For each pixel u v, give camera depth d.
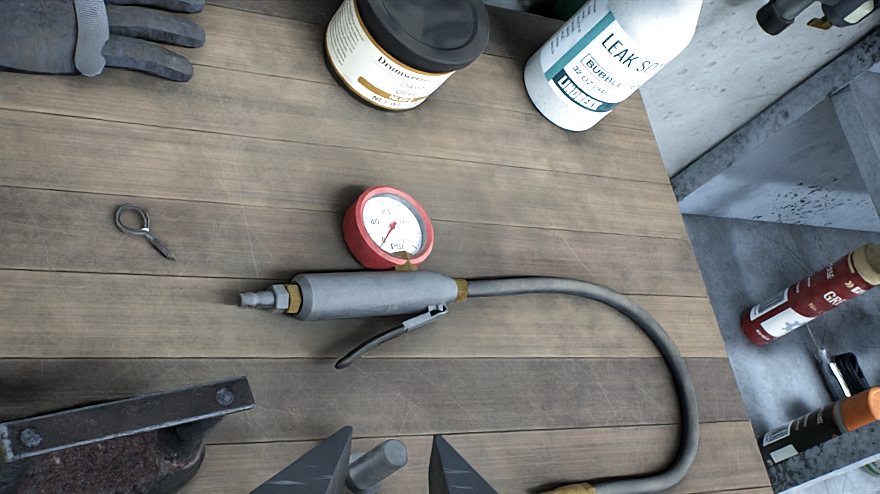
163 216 0.798
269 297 0.787
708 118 1.520
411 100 0.945
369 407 0.816
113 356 0.732
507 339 0.913
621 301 0.985
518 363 0.908
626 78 1.002
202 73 0.873
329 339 0.824
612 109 1.060
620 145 1.100
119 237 0.773
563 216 1.013
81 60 0.799
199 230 0.809
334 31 0.931
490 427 0.865
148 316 0.758
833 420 1.495
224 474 0.736
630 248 1.040
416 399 0.841
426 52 0.884
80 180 0.777
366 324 0.848
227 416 0.755
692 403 0.973
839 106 1.434
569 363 0.937
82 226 0.762
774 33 1.234
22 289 0.721
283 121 0.894
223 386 0.652
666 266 1.055
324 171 0.893
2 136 0.761
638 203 1.075
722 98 1.478
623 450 0.925
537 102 1.053
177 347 0.759
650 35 0.961
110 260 0.762
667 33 0.962
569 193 1.030
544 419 0.896
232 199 0.835
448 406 0.853
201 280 0.791
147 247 0.781
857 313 1.883
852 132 1.417
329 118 0.920
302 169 0.882
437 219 0.933
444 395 0.856
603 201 1.050
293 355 0.803
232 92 0.880
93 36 0.803
